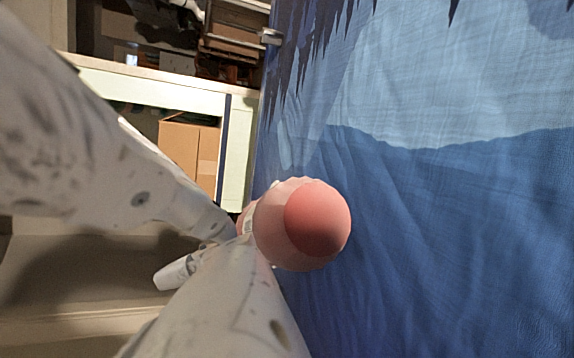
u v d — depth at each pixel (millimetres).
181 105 830
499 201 133
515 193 126
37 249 2601
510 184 129
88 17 4531
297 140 402
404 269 187
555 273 111
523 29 129
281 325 51
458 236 152
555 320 110
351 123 266
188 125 866
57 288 2123
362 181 241
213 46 3604
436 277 163
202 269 70
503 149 133
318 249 208
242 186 956
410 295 181
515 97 130
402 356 183
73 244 2786
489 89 142
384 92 222
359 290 233
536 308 116
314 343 304
